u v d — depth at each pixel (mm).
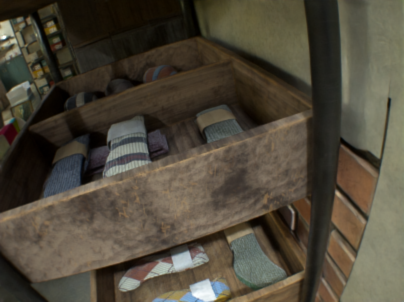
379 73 203
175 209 269
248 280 500
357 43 217
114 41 725
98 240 267
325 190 270
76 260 275
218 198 275
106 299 508
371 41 198
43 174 448
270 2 341
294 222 561
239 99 503
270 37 384
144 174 240
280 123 253
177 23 741
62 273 282
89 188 238
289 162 274
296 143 264
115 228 264
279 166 273
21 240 245
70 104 601
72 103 601
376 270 282
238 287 525
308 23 190
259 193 285
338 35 186
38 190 412
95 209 247
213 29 650
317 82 212
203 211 279
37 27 572
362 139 258
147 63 679
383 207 250
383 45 186
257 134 248
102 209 248
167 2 704
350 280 357
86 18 672
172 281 570
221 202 278
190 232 290
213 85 483
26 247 251
